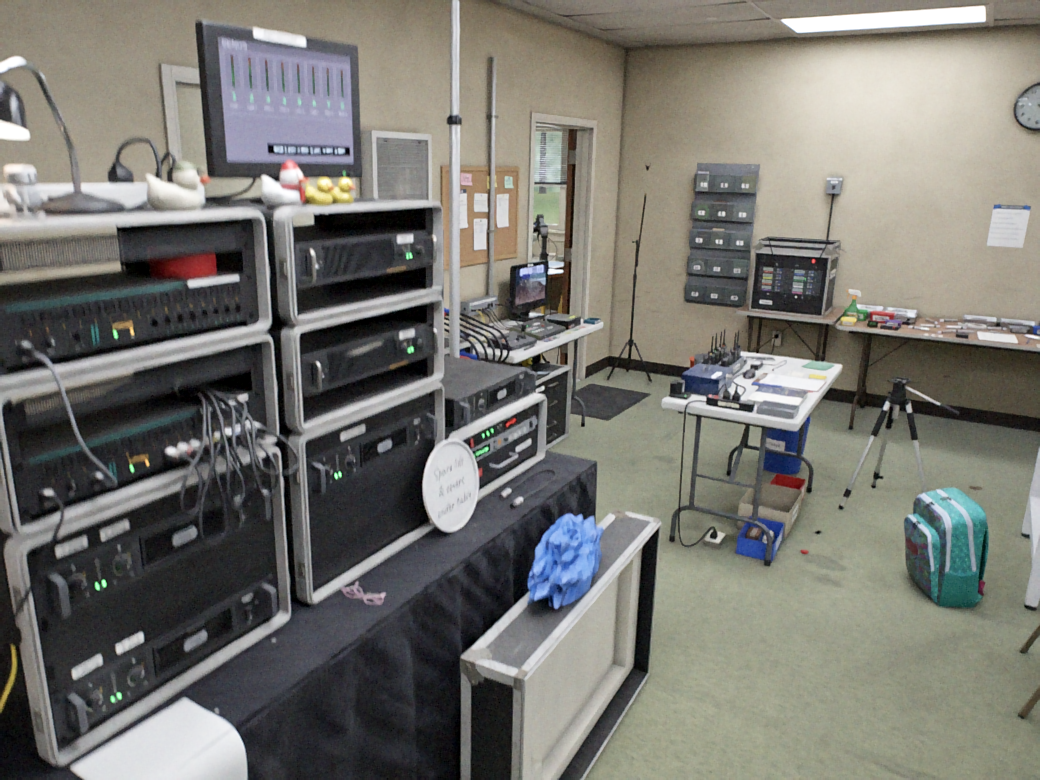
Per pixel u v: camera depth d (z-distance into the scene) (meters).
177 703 1.472
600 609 2.609
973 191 5.548
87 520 1.285
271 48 1.671
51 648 1.287
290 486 1.723
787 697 2.777
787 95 6.007
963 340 5.108
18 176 1.145
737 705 2.731
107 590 1.357
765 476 4.760
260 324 1.555
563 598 2.160
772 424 3.435
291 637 1.681
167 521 1.442
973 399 5.843
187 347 1.402
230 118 1.627
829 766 2.461
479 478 2.403
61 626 1.296
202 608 1.547
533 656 1.950
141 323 1.337
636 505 4.318
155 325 1.367
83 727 1.324
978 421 5.856
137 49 2.896
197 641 1.541
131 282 1.372
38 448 1.247
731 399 3.546
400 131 4.239
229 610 1.606
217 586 1.571
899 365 6.043
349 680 1.679
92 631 1.346
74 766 1.316
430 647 1.975
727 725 2.632
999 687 2.855
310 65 1.753
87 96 2.765
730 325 6.626
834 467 4.926
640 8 4.873
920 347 5.942
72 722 1.338
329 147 1.832
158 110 3.005
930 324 5.587
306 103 1.763
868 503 4.405
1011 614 3.328
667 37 5.968
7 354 1.157
